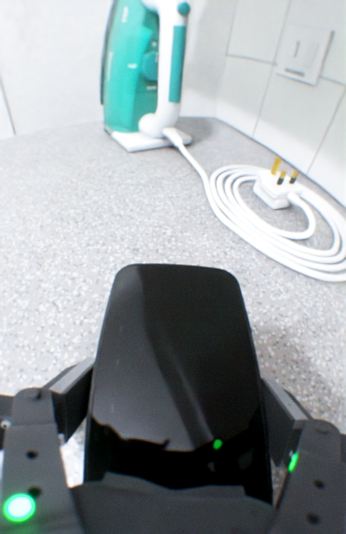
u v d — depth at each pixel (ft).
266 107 1.109
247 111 1.256
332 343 0.463
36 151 0.948
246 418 0.252
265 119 1.154
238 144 1.207
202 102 1.675
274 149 1.184
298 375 0.411
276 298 0.531
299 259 0.603
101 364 0.280
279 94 0.990
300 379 0.406
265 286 0.552
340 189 0.892
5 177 0.778
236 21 0.972
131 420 0.240
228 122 1.462
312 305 0.528
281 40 0.807
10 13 0.982
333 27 0.562
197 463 0.214
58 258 0.538
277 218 0.751
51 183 0.757
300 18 0.655
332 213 0.817
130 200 0.719
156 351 0.301
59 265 0.525
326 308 0.526
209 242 0.629
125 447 0.219
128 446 0.220
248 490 0.194
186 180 0.840
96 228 0.620
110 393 0.258
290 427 0.199
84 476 0.190
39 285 0.482
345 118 0.734
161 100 0.796
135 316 0.331
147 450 0.219
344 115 0.732
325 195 0.949
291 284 0.565
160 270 0.391
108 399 0.252
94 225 0.627
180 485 0.196
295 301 0.531
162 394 0.265
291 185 0.753
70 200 0.695
